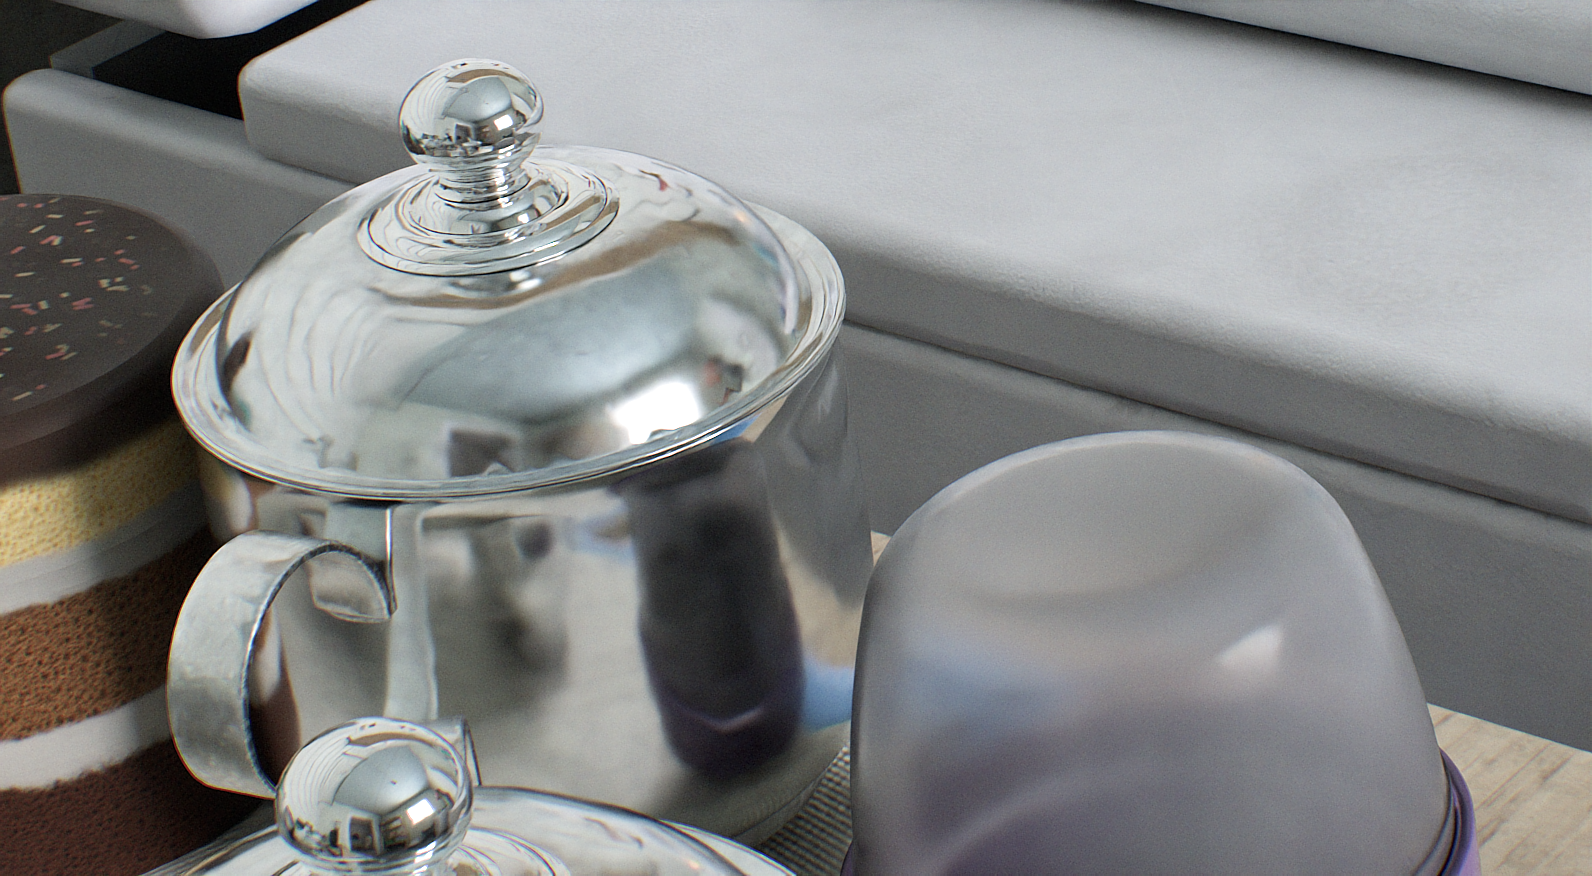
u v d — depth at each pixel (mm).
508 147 538
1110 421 701
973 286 709
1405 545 669
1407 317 671
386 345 527
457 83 539
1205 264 696
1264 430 680
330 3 929
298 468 528
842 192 736
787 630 545
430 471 521
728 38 806
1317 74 763
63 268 594
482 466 521
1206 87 762
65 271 593
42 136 870
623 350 527
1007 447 719
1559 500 645
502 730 532
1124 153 740
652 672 533
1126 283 693
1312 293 683
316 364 530
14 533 555
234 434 538
